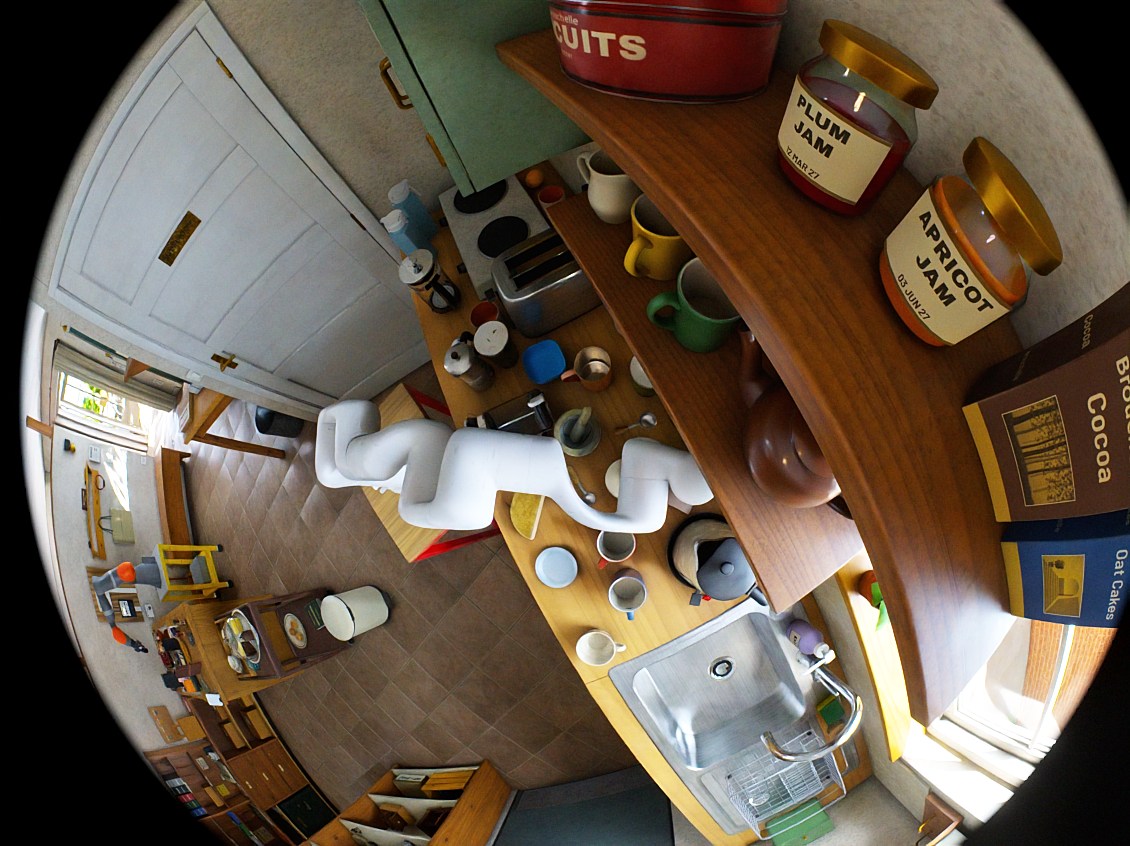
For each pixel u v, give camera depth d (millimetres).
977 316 84
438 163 934
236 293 817
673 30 123
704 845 545
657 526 499
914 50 75
